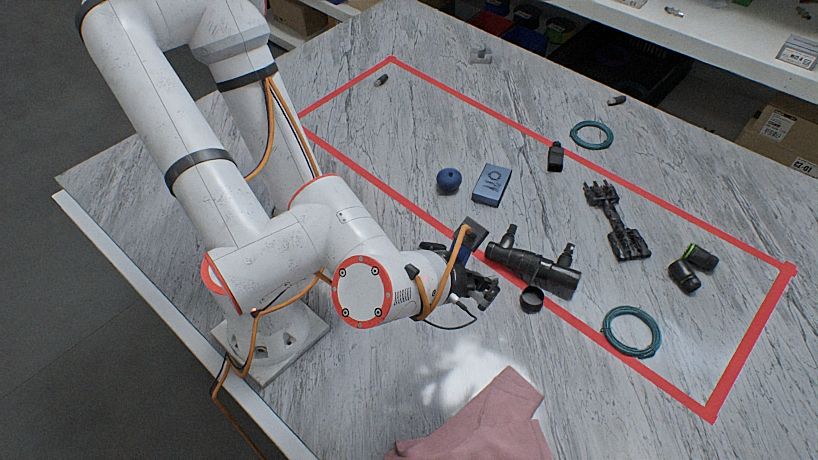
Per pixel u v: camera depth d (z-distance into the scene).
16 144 2.637
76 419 1.770
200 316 1.013
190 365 1.888
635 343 0.971
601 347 0.967
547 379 0.929
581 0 1.690
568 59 2.132
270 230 0.572
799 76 1.412
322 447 0.858
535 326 0.995
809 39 1.516
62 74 3.009
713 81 2.159
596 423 0.880
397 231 1.142
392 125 1.364
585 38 2.157
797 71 1.419
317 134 1.344
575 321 1.001
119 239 1.133
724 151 1.294
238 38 0.713
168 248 1.116
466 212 1.175
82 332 1.975
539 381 0.926
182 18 0.679
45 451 1.706
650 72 2.183
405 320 1.004
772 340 0.974
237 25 0.708
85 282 2.115
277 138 0.784
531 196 1.204
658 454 0.848
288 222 0.579
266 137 0.779
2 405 1.802
